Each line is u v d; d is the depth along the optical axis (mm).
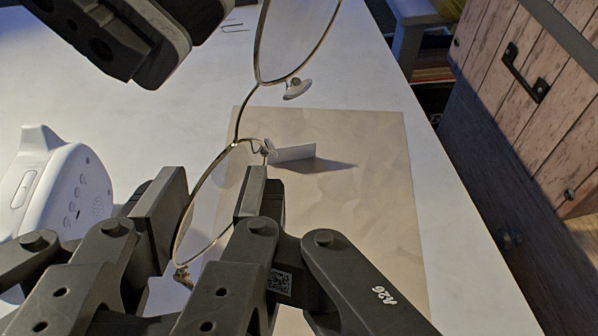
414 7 731
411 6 733
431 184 454
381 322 83
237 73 556
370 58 578
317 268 99
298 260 109
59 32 102
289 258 109
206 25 125
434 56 1226
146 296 122
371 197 442
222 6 118
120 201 435
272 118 508
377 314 85
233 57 575
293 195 442
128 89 535
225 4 119
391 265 397
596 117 438
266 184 146
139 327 84
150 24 99
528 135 543
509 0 531
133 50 99
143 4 100
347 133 495
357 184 452
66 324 77
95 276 89
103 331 83
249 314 84
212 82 545
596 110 436
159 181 141
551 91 491
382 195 444
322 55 580
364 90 540
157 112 511
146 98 525
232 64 566
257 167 149
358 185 451
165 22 102
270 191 142
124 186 447
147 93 531
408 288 384
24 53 574
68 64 562
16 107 513
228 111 514
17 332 76
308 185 450
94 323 86
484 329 364
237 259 102
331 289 94
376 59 576
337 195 443
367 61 574
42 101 520
